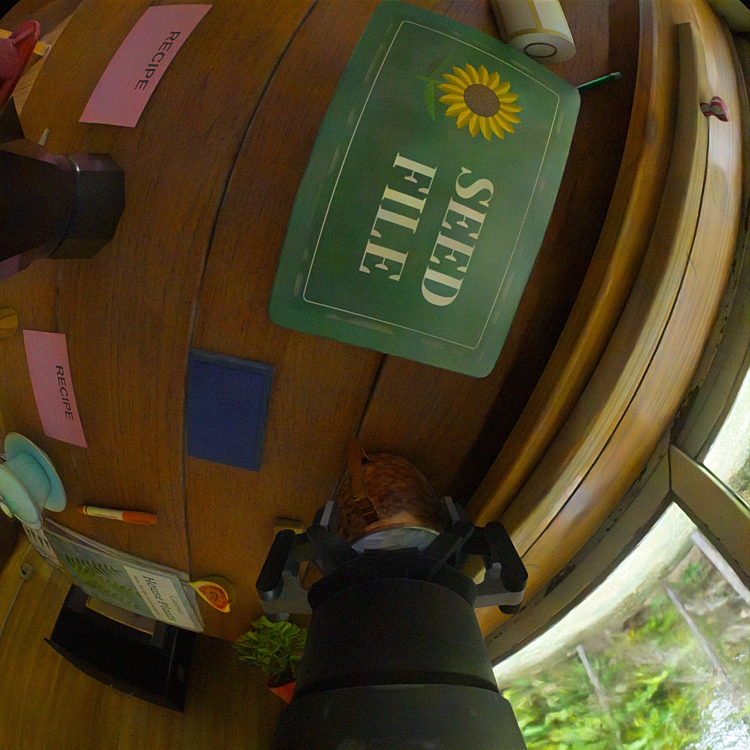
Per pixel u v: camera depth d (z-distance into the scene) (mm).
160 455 266
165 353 227
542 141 131
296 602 133
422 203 143
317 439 279
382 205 141
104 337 211
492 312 171
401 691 59
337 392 263
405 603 97
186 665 983
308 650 89
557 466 198
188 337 226
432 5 129
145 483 278
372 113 120
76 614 672
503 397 287
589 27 126
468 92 117
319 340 243
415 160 133
